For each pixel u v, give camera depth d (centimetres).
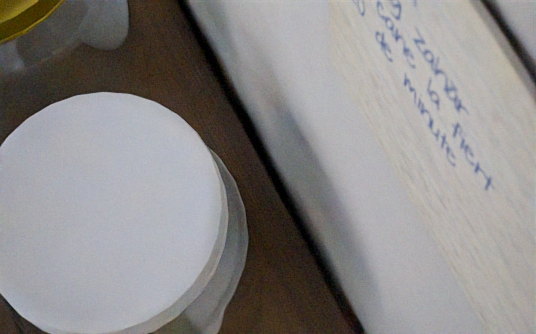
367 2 19.9
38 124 35.5
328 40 26.4
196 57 51.3
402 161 23.3
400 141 22.6
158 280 33.5
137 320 33.1
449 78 17.3
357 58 22.8
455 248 22.3
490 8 15.1
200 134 49.9
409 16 17.8
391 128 22.9
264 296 47.1
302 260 47.6
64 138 35.4
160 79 51.0
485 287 21.4
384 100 22.3
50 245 34.2
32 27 38.1
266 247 47.9
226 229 35.1
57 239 34.2
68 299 33.5
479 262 21.0
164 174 34.7
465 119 17.5
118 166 34.9
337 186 35.7
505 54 14.4
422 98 19.4
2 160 35.2
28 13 37.3
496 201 18.0
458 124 18.0
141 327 33.4
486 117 16.4
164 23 52.0
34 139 35.4
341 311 46.8
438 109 18.8
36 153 35.3
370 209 31.8
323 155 35.4
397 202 27.6
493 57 14.9
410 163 22.7
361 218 34.1
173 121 35.3
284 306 46.9
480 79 15.9
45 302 33.5
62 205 34.6
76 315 33.2
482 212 19.1
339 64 24.8
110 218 34.3
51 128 35.5
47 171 35.0
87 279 33.7
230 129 49.9
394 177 26.6
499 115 15.8
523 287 18.8
